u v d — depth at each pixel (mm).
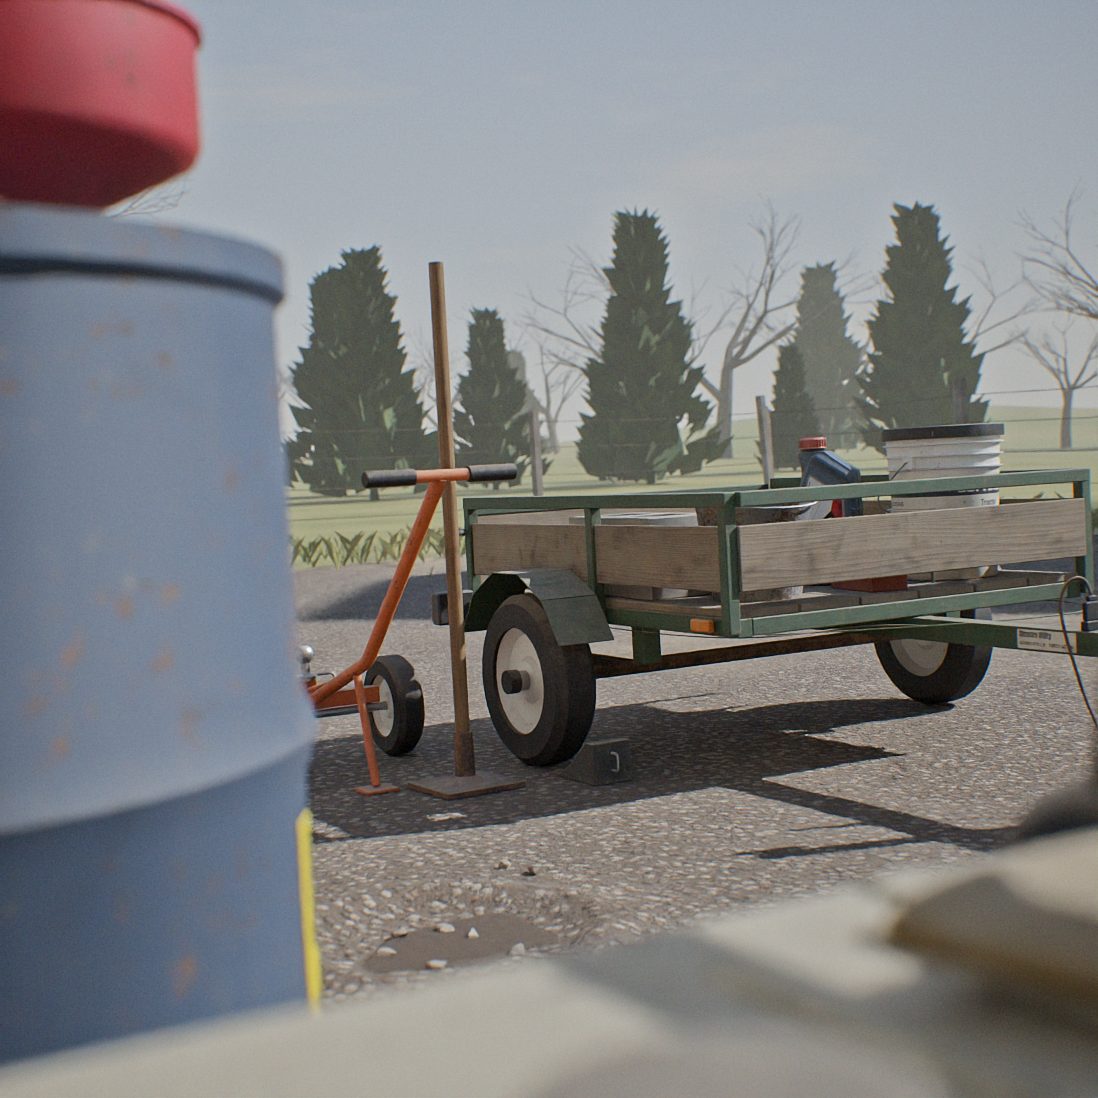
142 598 827
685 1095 281
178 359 853
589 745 3693
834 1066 291
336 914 2691
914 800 3369
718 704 4800
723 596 3443
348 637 7591
